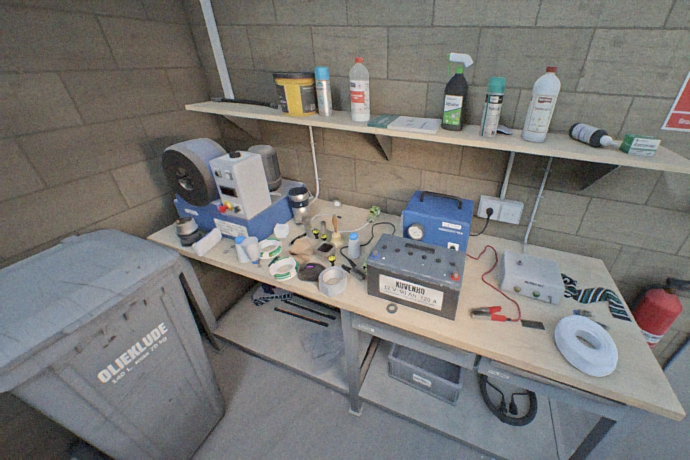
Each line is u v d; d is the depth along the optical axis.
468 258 1.219
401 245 1.007
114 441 0.919
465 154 1.244
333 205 1.572
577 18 0.911
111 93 1.174
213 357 1.685
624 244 1.186
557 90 0.870
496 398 1.370
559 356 0.829
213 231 1.230
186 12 1.399
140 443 1.002
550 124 1.076
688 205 1.043
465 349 0.874
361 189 1.530
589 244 1.237
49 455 1.177
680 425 1.453
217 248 1.220
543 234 1.290
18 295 0.777
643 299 1.182
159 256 0.956
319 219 1.461
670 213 1.075
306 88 1.166
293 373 1.618
